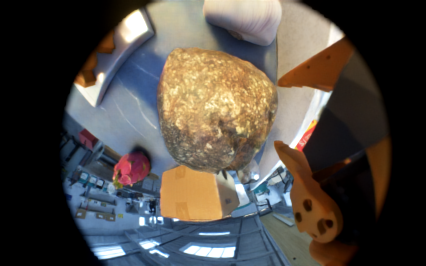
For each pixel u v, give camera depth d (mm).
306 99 60
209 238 2886
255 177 197
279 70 72
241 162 85
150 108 71
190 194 155
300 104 76
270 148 252
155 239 1627
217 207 128
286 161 51
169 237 2387
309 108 63
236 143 53
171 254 981
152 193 1006
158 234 2342
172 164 200
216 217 117
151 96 59
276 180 757
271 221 616
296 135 115
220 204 131
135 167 84
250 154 75
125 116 53
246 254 1232
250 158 79
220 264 861
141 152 114
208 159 59
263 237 2018
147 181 2430
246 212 4524
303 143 266
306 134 261
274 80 77
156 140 120
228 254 1538
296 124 105
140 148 116
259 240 1918
